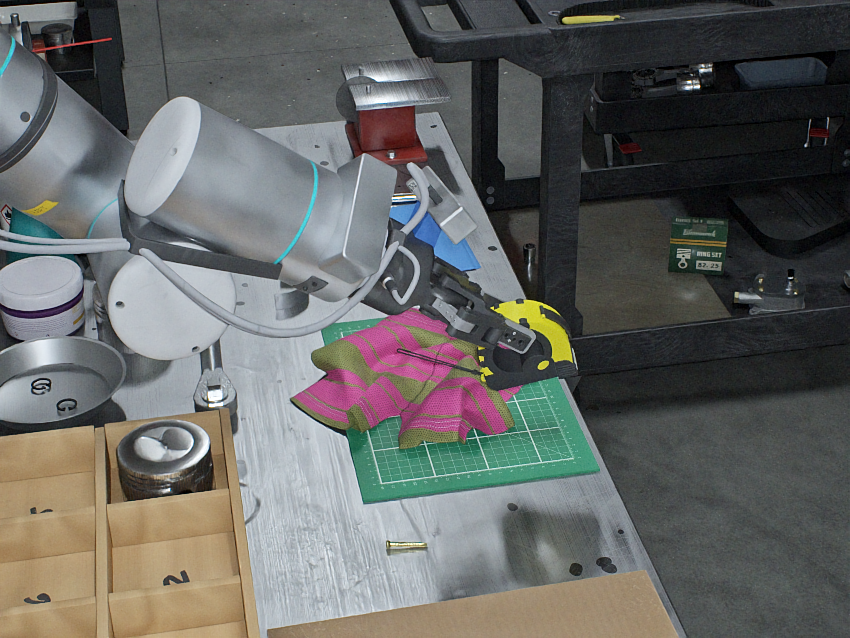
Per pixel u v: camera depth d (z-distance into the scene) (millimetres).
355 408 1446
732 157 3378
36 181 1203
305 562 1305
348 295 1236
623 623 1233
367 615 1245
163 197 1138
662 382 3069
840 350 3157
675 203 3334
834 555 2623
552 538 1327
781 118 3723
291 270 1208
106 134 1237
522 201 3333
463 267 1719
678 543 2654
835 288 3023
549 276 2698
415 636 1224
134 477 1314
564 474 1400
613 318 2938
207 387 1463
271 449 1441
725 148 3963
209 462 1340
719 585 2563
